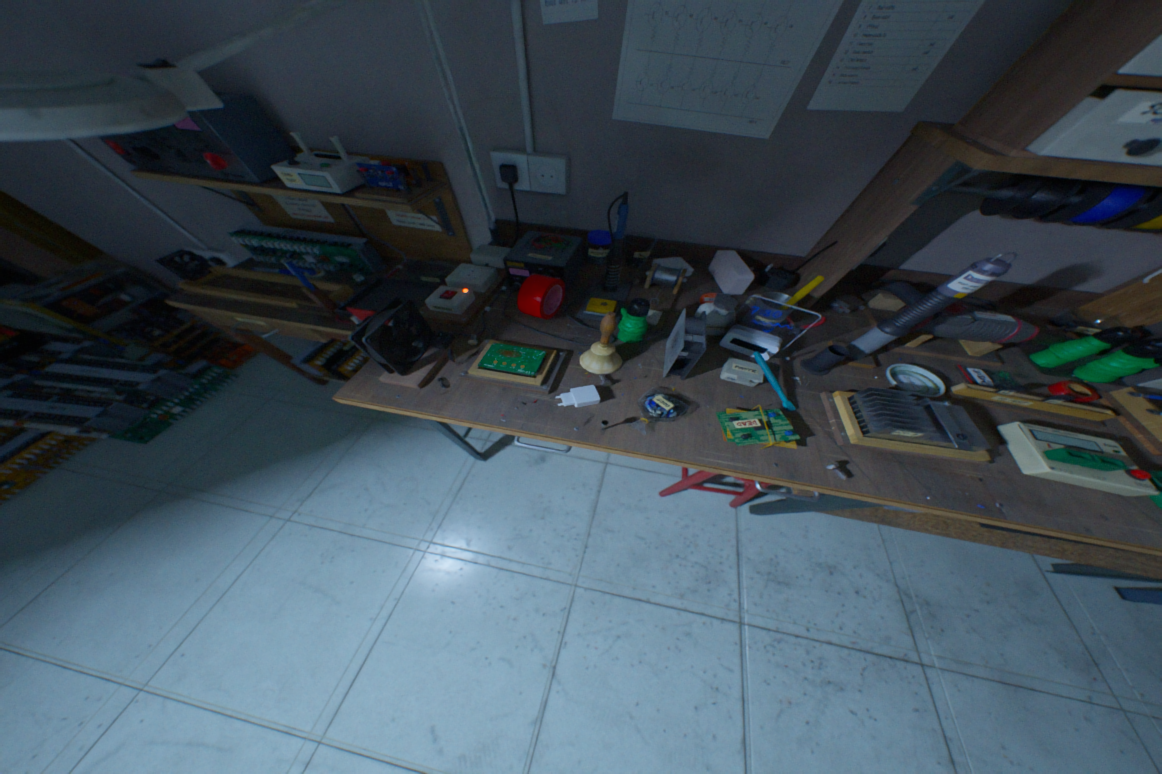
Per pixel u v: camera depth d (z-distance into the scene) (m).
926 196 0.491
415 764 0.728
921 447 0.482
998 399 0.564
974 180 0.608
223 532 1.023
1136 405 0.561
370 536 1.033
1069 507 0.454
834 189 0.667
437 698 0.797
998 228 0.675
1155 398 0.554
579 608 0.929
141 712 0.763
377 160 0.711
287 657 0.836
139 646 0.839
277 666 0.824
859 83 0.520
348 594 0.930
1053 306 0.788
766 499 1.164
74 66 0.738
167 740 0.736
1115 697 0.848
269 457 1.195
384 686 0.808
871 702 0.823
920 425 0.472
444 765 0.728
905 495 0.456
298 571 0.962
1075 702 0.839
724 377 0.581
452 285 0.711
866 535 1.095
